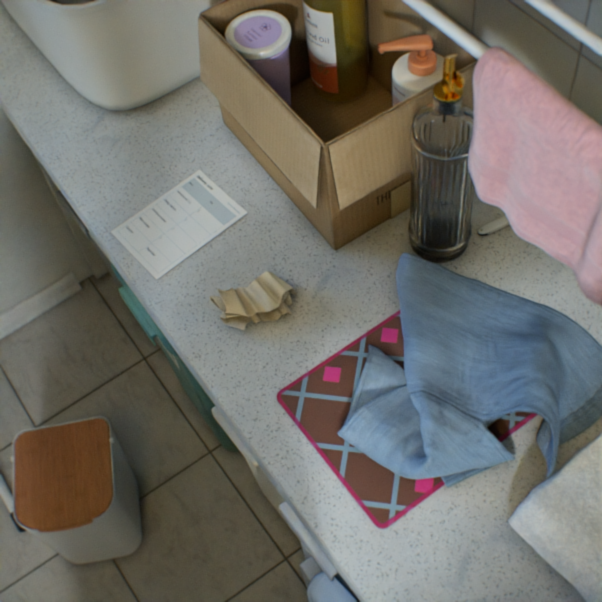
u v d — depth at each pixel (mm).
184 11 1158
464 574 871
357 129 941
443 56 1046
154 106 1255
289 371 1009
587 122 628
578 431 938
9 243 1980
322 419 972
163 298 1077
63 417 2018
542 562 871
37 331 2150
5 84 1309
